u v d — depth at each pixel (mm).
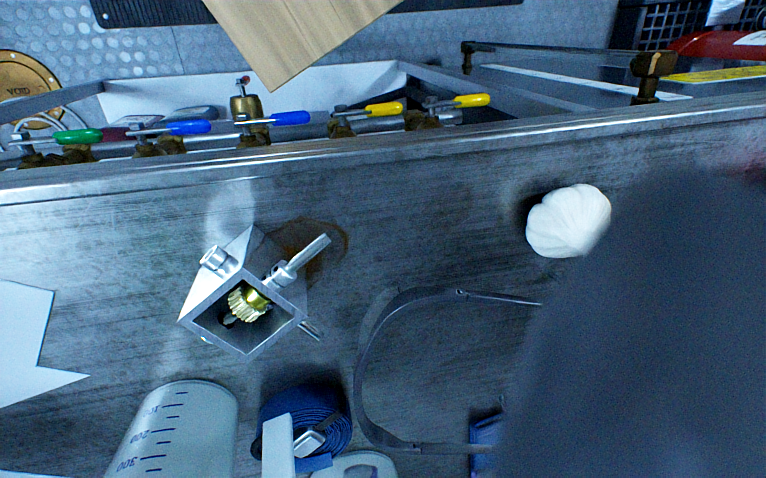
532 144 255
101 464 333
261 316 261
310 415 319
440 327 333
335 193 258
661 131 283
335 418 322
